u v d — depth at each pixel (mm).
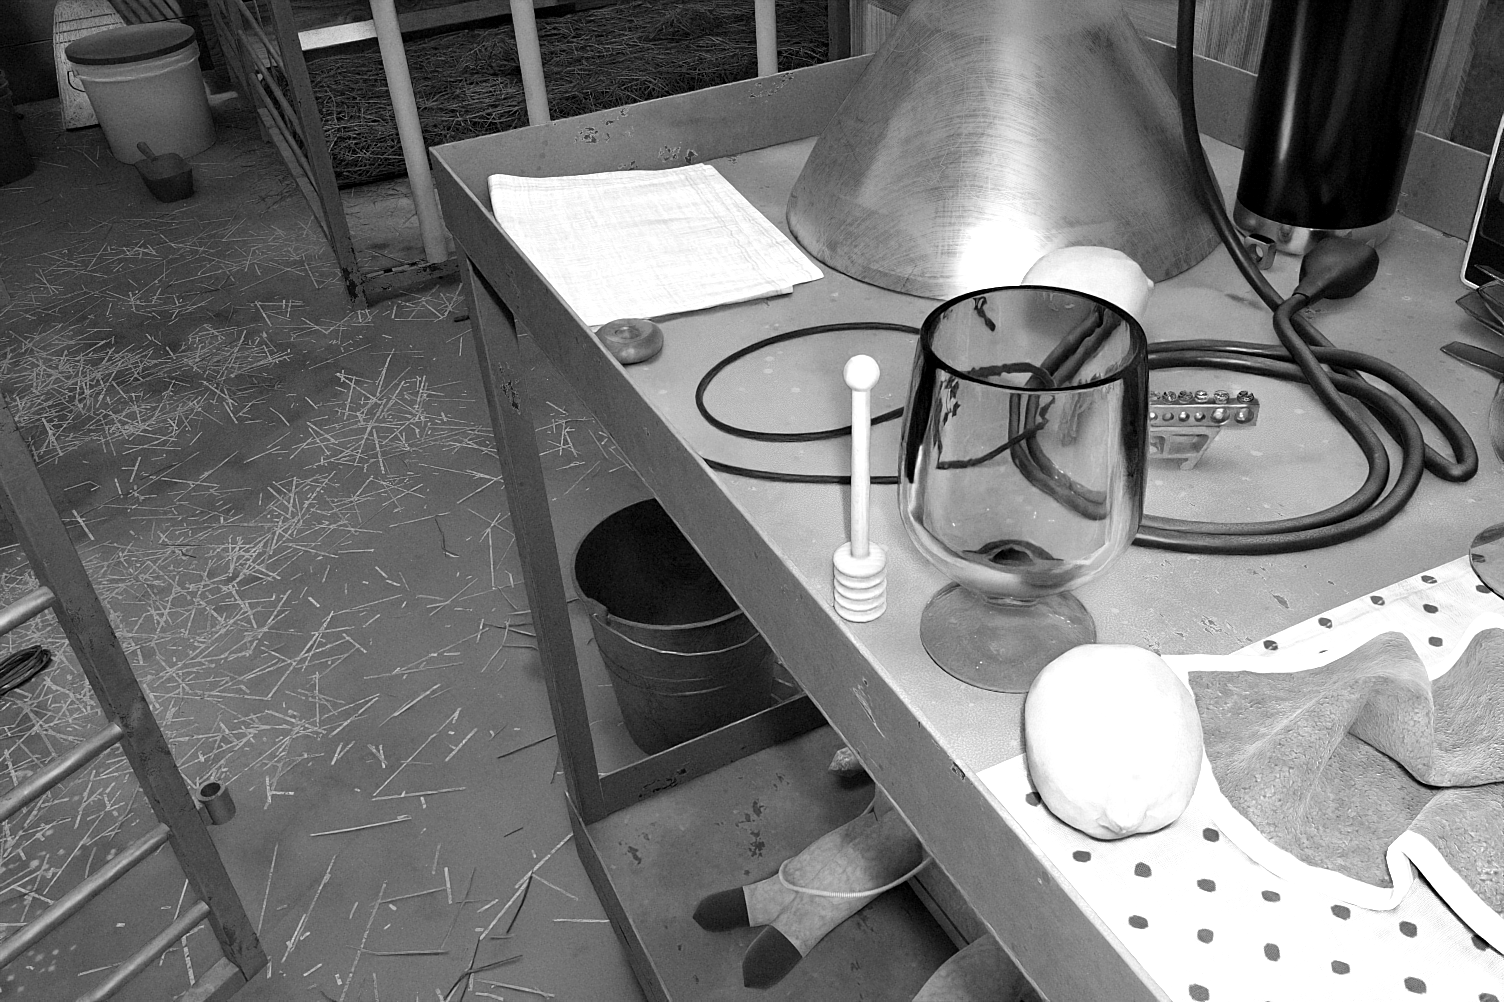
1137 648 393
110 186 3141
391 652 1680
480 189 819
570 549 1841
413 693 1614
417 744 1541
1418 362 615
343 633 1716
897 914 1076
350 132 3055
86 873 1405
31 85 3716
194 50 3236
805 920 997
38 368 2381
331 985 1277
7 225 2970
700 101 857
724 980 1034
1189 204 707
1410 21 634
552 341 648
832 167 741
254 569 1842
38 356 2421
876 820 1082
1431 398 569
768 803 1181
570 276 734
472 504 1946
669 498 541
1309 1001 347
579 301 708
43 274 2732
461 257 819
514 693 1604
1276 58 675
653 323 668
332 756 1533
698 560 1551
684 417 611
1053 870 327
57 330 2509
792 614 445
